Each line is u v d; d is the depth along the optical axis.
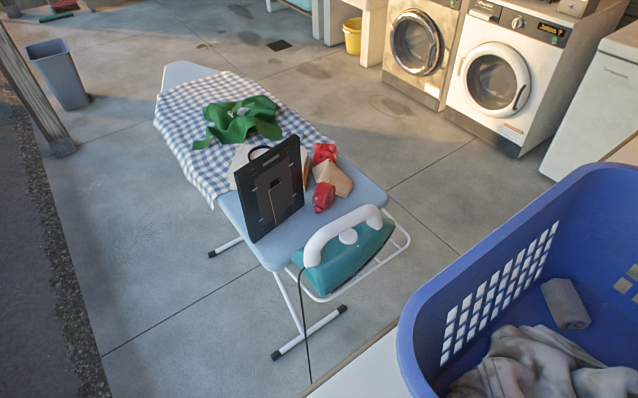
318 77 3.231
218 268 1.901
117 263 1.934
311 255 0.781
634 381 0.573
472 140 2.585
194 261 1.934
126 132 2.735
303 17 4.177
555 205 0.630
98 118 2.871
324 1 3.411
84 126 2.801
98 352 1.618
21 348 1.637
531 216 0.588
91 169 2.456
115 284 1.847
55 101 3.059
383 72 3.090
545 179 2.298
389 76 3.052
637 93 1.721
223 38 3.837
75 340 1.657
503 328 0.696
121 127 2.781
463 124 2.640
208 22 4.143
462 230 2.037
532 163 2.402
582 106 1.935
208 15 4.287
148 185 2.338
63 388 1.518
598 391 0.577
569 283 0.741
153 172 2.422
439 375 0.672
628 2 2.068
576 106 1.959
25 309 1.768
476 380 0.604
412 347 0.449
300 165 0.904
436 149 2.521
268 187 0.853
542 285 0.764
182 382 1.520
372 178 2.338
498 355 0.656
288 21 4.107
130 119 2.852
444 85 2.649
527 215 0.589
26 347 1.640
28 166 2.499
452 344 0.638
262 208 0.874
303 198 0.983
